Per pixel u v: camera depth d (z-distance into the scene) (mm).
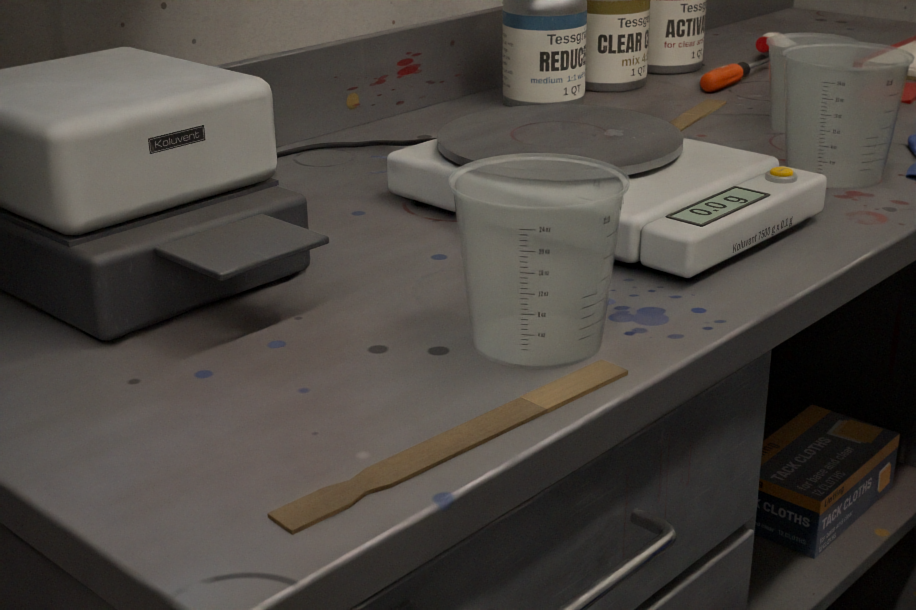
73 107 904
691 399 931
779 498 1393
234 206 975
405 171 1165
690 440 944
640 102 1538
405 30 1472
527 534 814
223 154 968
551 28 1458
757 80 1636
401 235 1113
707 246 990
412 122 1467
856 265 1039
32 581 774
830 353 1601
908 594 1628
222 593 633
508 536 798
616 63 1569
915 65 1630
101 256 881
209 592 634
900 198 1188
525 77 1487
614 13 1544
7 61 1148
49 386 849
